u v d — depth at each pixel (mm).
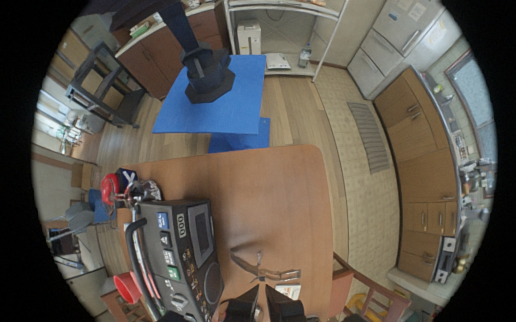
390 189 934
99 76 493
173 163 274
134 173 250
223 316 129
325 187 266
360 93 1265
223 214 248
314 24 781
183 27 124
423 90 430
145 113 1132
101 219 472
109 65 801
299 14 705
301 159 283
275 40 1034
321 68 1346
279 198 260
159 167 270
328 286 194
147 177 261
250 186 265
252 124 347
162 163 273
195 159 278
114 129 1083
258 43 766
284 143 1039
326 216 249
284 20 786
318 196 261
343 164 1001
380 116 1142
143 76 711
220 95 367
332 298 354
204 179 266
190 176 267
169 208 121
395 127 897
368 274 682
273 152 286
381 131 1120
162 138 1038
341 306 323
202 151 1008
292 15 724
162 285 85
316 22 749
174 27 111
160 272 93
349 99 1215
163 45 539
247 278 206
